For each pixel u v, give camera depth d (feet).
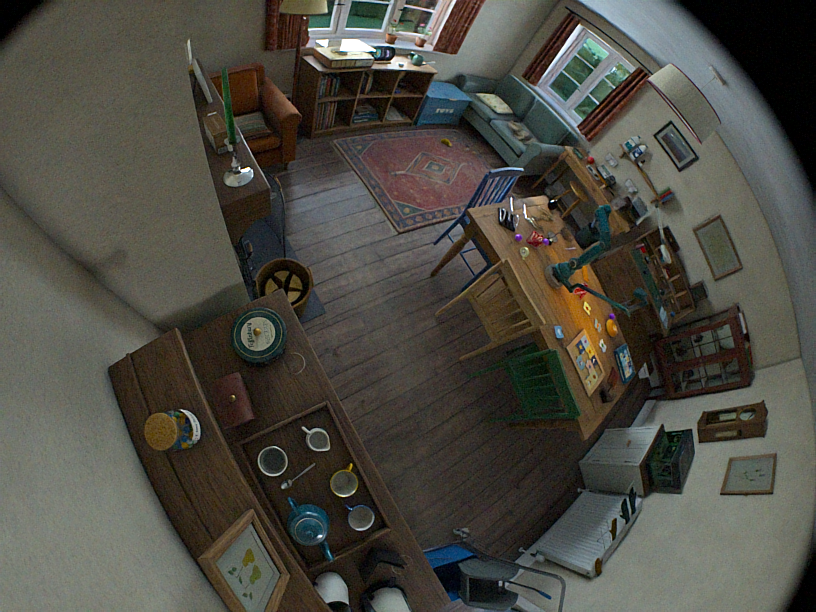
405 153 7.962
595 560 4.352
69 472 0.813
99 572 0.678
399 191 7.565
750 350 3.615
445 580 5.494
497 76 7.566
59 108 0.454
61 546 0.565
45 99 0.344
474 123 8.430
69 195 0.938
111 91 0.598
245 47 4.080
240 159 2.305
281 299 3.435
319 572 2.981
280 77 5.587
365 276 6.884
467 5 3.725
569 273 4.520
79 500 0.797
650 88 3.006
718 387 5.103
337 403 3.365
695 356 5.952
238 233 2.871
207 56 3.825
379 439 6.307
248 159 2.321
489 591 4.496
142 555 1.013
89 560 0.666
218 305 3.352
